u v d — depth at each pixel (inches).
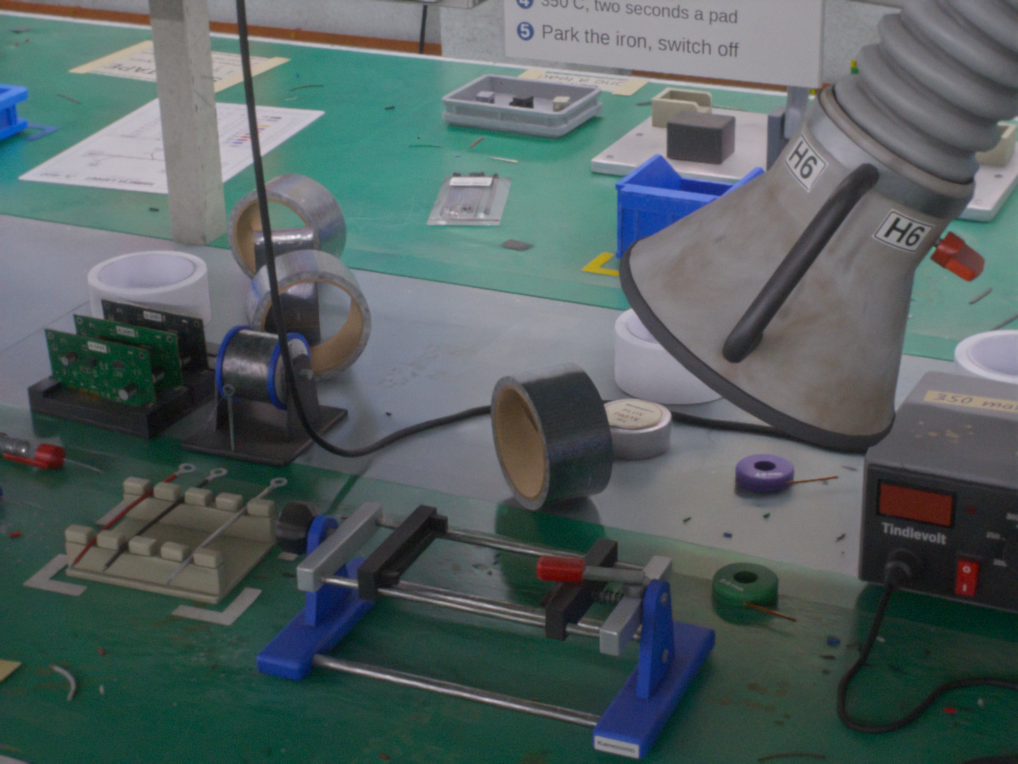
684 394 60.43
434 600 45.49
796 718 45.25
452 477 56.61
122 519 54.73
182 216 74.18
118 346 59.37
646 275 40.89
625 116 87.60
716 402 60.71
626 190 69.68
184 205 73.94
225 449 57.97
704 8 44.94
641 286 40.76
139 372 59.42
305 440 58.42
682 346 39.63
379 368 63.64
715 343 39.53
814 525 53.53
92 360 60.04
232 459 57.91
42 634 49.36
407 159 82.86
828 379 39.72
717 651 47.88
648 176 72.40
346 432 59.44
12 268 72.58
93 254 73.69
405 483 56.35
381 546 46.78
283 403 58.28
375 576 45.79
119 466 57.68
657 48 45.82
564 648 48.18
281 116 88.63
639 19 45.74
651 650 44.66
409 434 59.10
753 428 58.69
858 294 39.59
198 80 72.08
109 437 59.45
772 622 49.02
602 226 74.95
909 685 46.35
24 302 69.53
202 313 66.81
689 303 39.93
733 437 58.49
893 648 47.81
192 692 46.83
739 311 39.52
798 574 51.11
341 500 55.42
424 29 173.17
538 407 52.79
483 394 61.65
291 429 58.28
